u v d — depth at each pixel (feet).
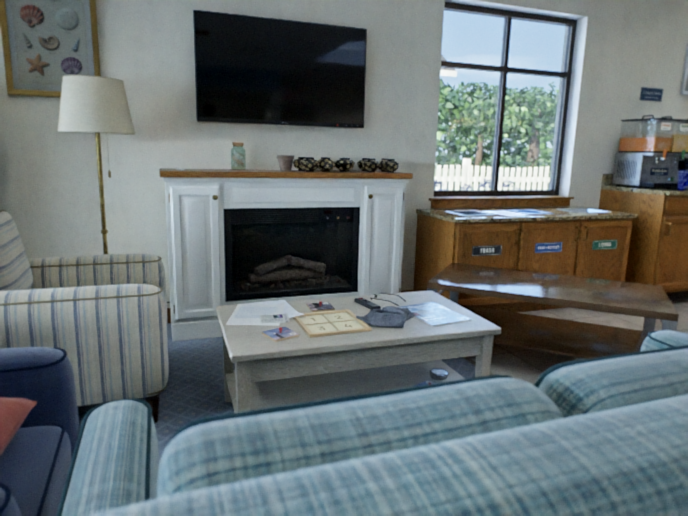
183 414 7.336
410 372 7.812
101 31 9.706
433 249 12.051
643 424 1.841
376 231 11.081
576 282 9.602
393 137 12.124
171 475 1.579
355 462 1.594
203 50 10.108
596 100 13.908
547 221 11.973
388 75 11.786
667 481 1.598
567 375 2.264
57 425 4.388
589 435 1.761
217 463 1.595
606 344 9.006
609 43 13.689
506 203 13.520
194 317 10.106
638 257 13.497
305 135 11.406
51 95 9.541
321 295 11.002
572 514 1.458
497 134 13.551
